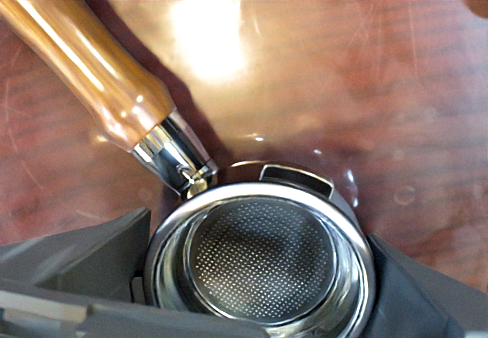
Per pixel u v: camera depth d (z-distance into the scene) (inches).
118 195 7.10
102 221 7.23
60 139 7.05
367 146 6.47
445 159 6.36
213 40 6.45
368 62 6.24
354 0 6.10
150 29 6.53
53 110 6.97
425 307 4.28
